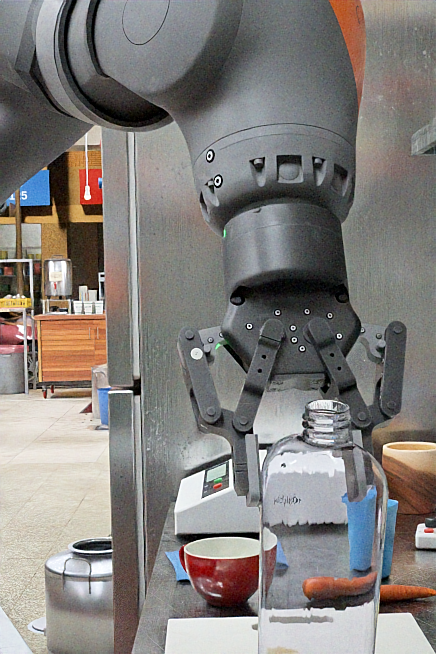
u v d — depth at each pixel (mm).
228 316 639
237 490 611
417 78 1954
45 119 1046
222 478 1787
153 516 2001
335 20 675
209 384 620
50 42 835
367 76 1955
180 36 644
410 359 1980
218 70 651
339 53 674
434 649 1183
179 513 1687
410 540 1659
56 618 3568
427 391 1983
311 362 632
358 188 1965
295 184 640
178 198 1970
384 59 1953
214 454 1994
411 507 1829
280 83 651
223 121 656
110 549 3873
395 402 627
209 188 665
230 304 643
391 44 1951
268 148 640
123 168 1968
